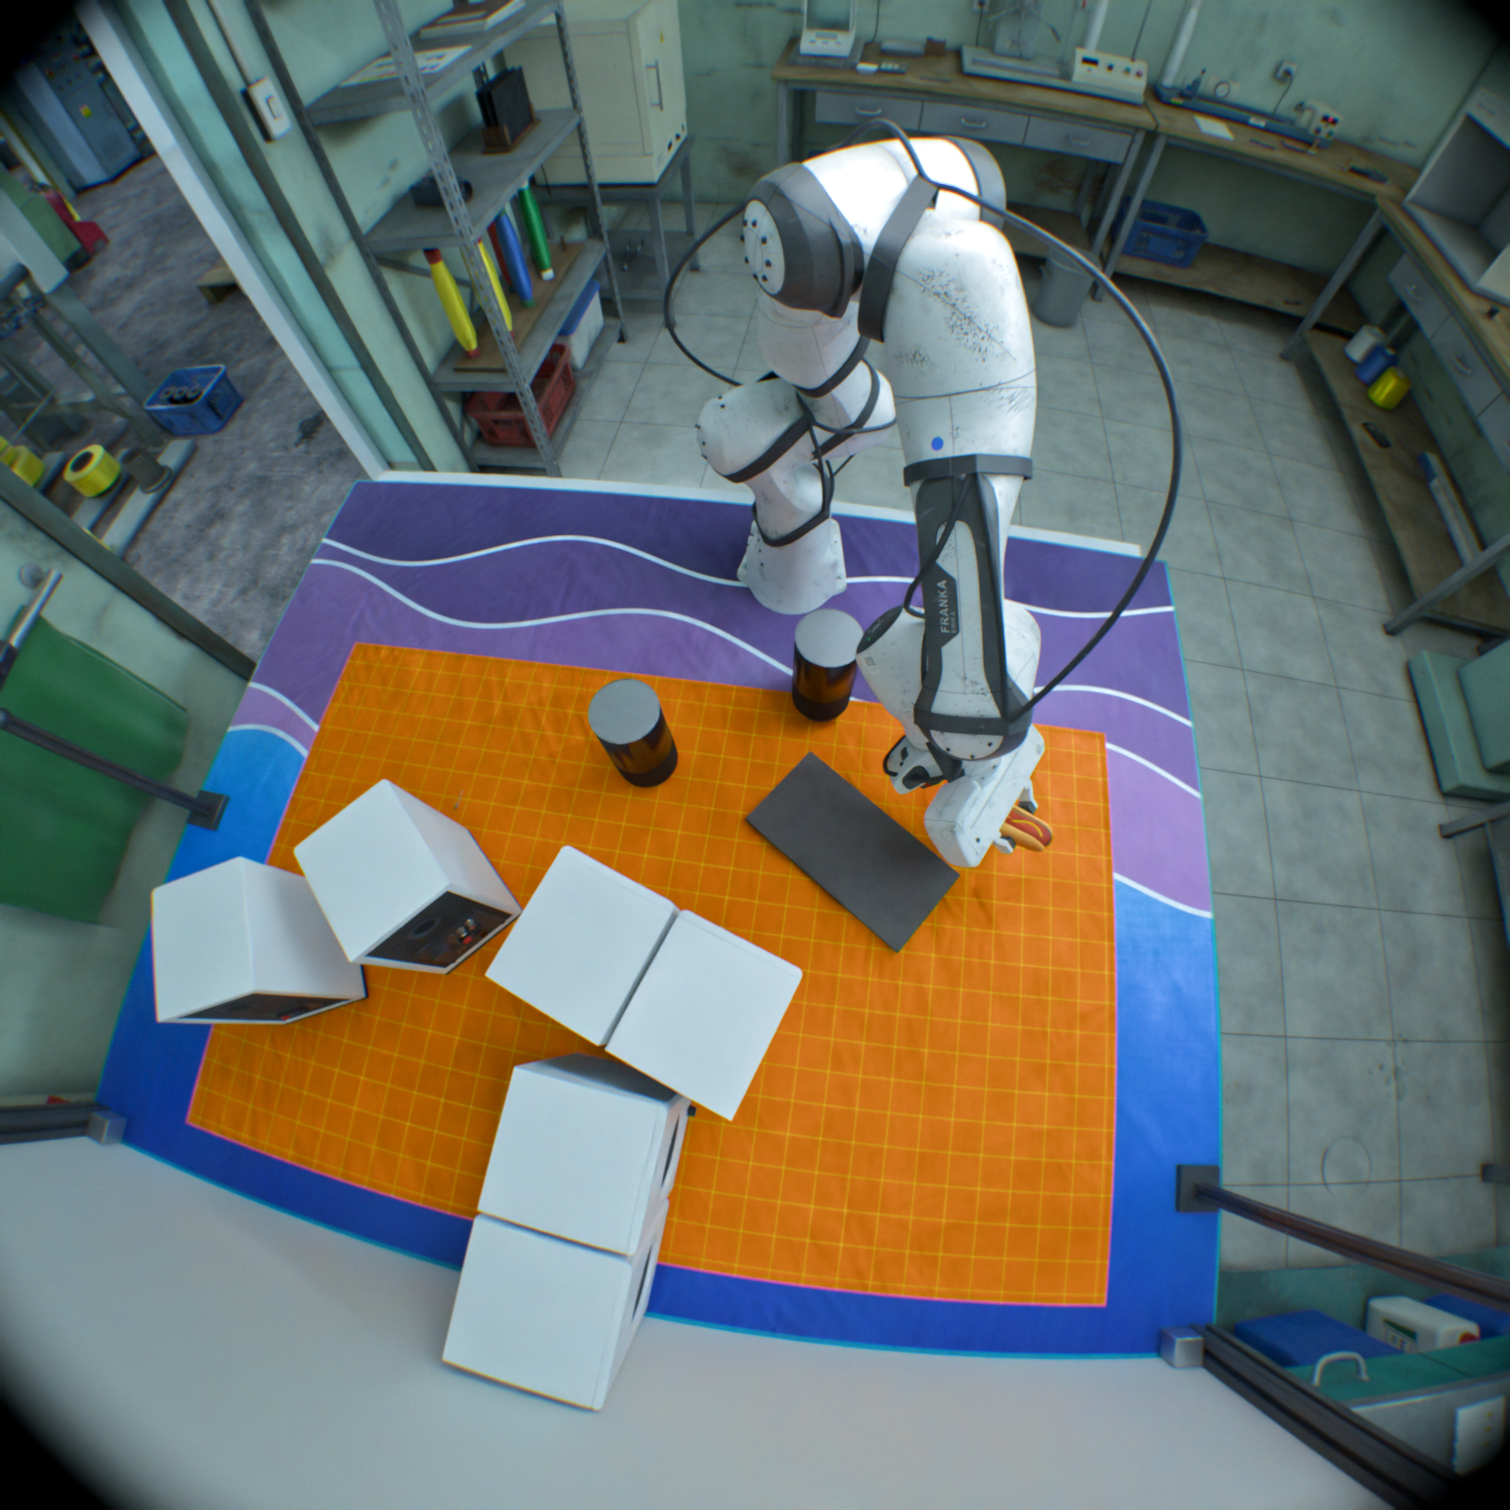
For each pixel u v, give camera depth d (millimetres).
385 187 1496
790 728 964
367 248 1471
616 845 893
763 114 2755
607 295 2584
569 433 2300
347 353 1568
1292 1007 1566
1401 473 2178
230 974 599
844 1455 444
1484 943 1607
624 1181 538
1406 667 2012
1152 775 934
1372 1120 1429
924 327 399
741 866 881
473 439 2256
